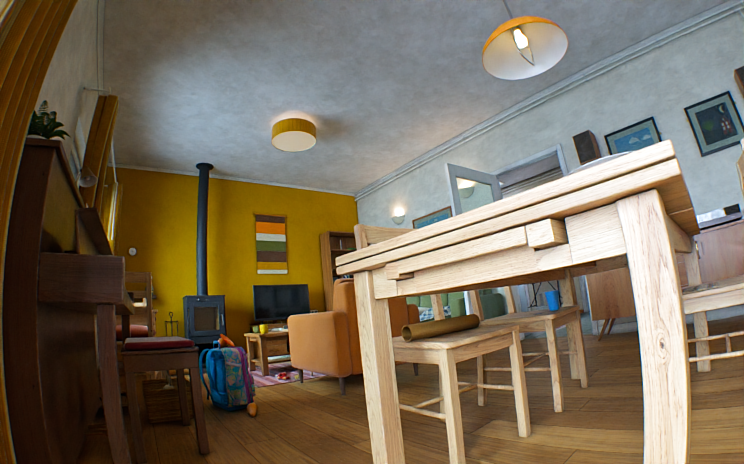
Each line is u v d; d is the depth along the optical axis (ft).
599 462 2.653
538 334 13.192
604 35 8.756
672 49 8.063
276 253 17.562
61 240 3.170
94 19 5.716
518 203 1.919
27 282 2.215
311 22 8.054
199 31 7.559
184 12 6.820
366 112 12.787
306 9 7.589
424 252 2.567
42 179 2.460
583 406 4.320
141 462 3.359
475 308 5.740
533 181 21.650
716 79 7.039
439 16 8.258
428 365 10.184
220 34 7.847
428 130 14.655
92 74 7.106
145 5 6.234
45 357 2.341
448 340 3.503
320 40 8.768
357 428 5.045
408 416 5.426
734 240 6.027
